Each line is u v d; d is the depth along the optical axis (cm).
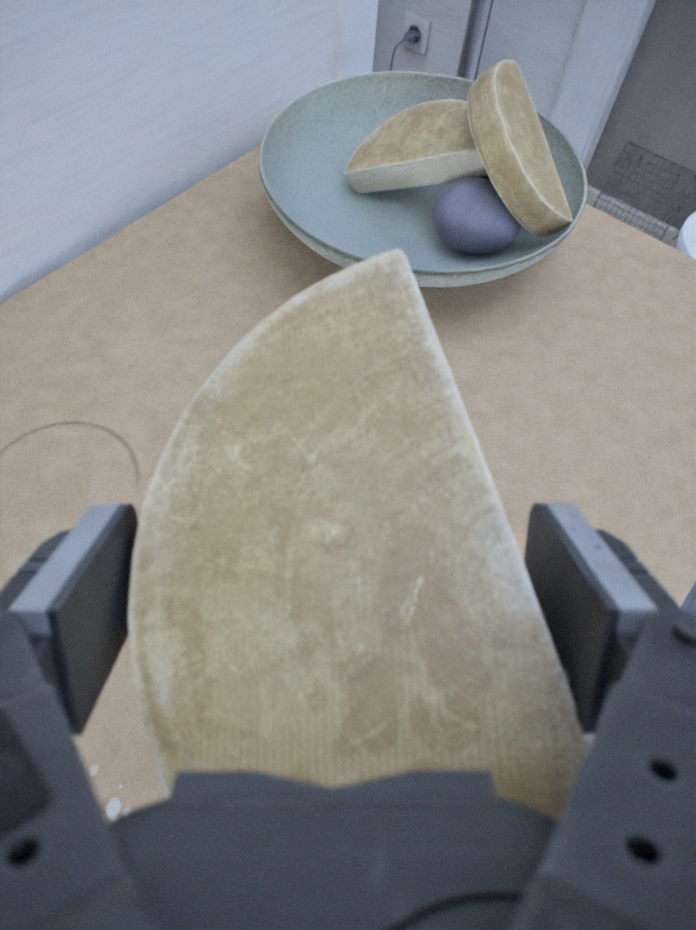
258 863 5.5
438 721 10.2
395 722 10.2
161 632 11.1
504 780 9.9
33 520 45.2
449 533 11.0
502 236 52.8
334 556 11.1
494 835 5.7
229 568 11.3
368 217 59.7
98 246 59.5
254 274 58.6
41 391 50.9
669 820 5.2
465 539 11.0
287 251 60.4
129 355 53.1
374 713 10.3
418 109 57.4
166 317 55.4
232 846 5.6
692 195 160.2
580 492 48.3
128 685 39.8
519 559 10.8
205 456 12.0
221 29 59.0
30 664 7.7
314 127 61.6
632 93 154.4
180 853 5.6
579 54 147.7
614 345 56.1
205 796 6.2
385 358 12.2
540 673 10.3
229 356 12.7
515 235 53.2
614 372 54.5
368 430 11.8
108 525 11.1
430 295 58.2
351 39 71.4
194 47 57.9
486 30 160.2
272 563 11.2
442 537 11.0
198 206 63.1
